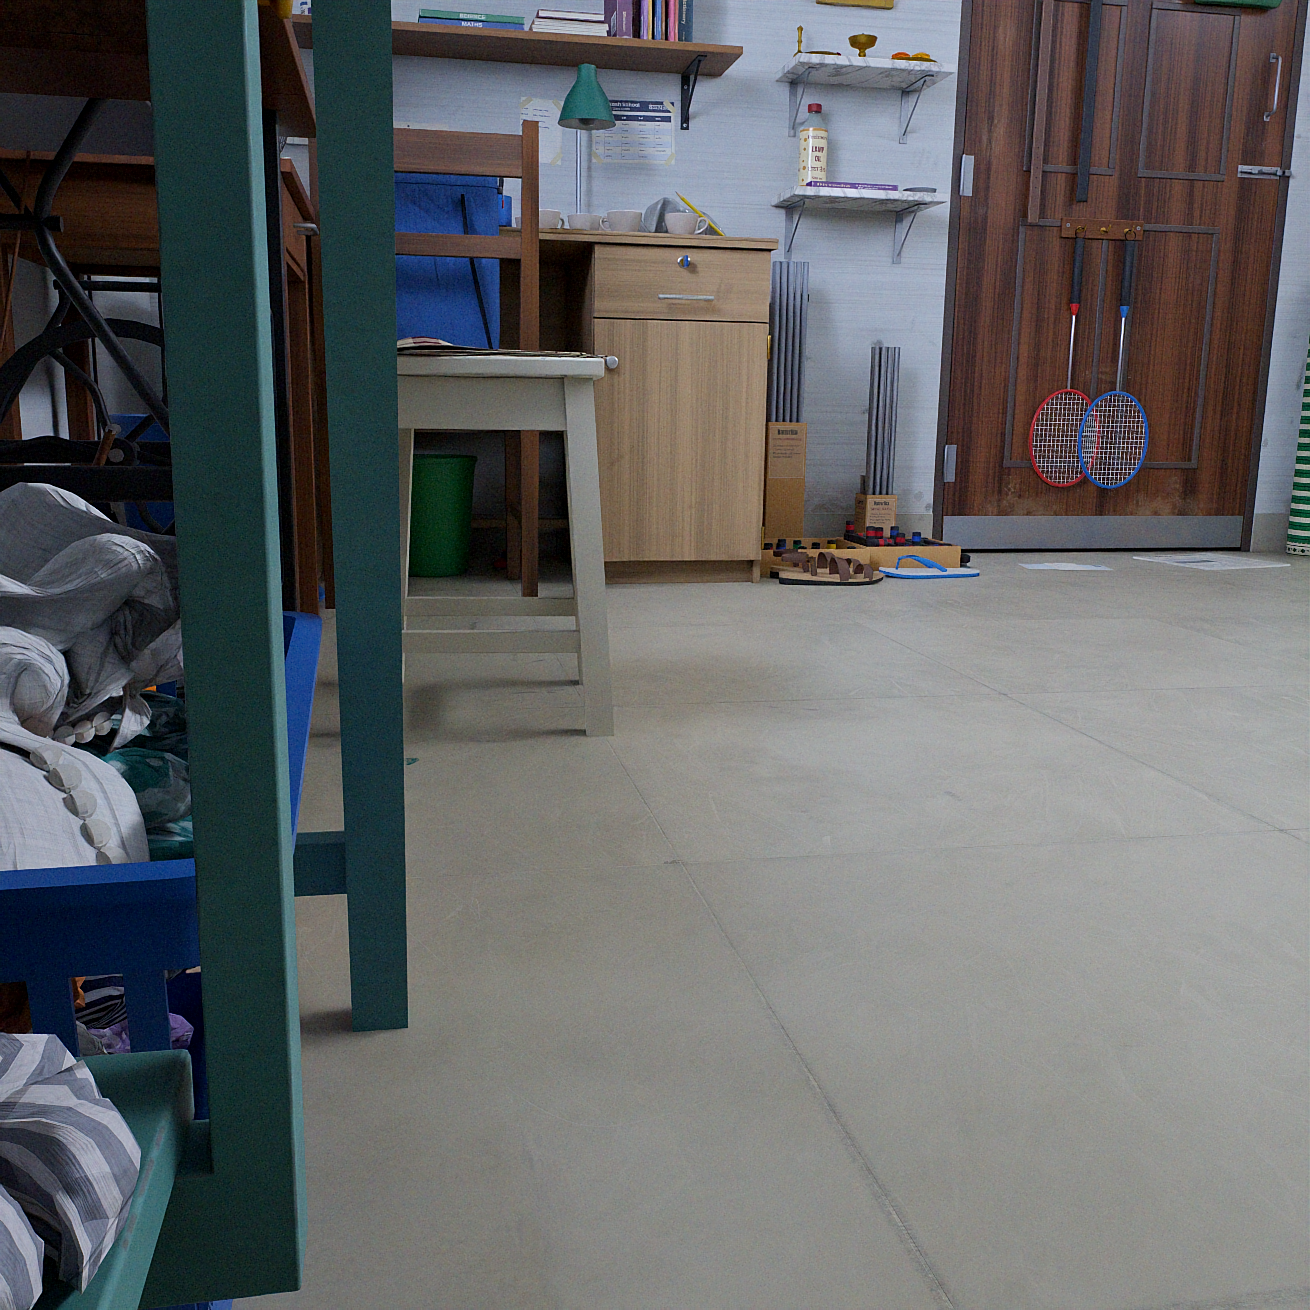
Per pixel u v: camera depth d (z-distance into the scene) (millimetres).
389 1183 667
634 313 2733
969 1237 631
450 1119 727
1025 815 1287
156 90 240
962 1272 606
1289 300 3627
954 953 959
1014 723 1662
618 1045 814
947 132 3345
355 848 801
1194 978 924
